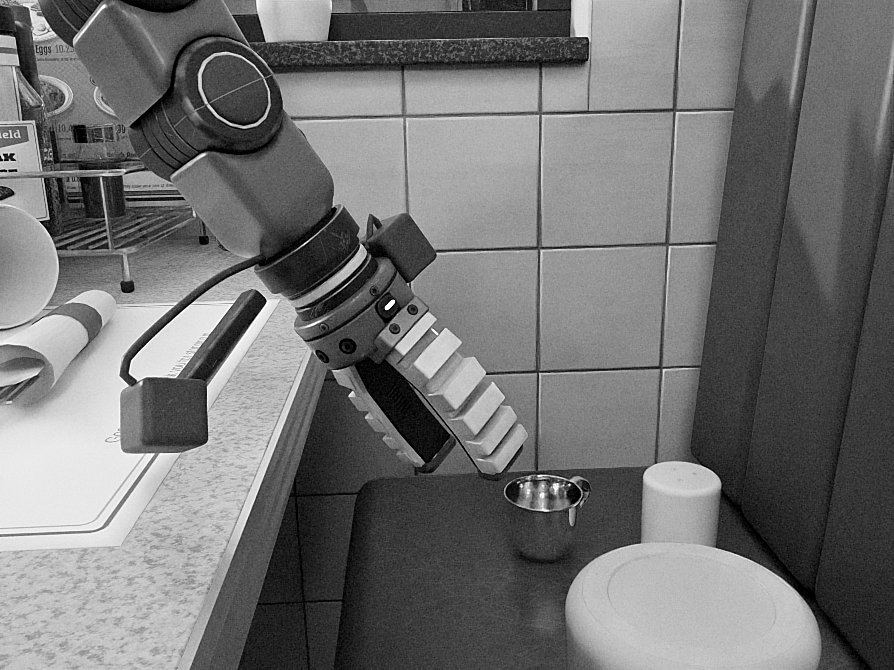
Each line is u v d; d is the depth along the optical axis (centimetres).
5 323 53.1
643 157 94.1
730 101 92.9
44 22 79.9
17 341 38.7
